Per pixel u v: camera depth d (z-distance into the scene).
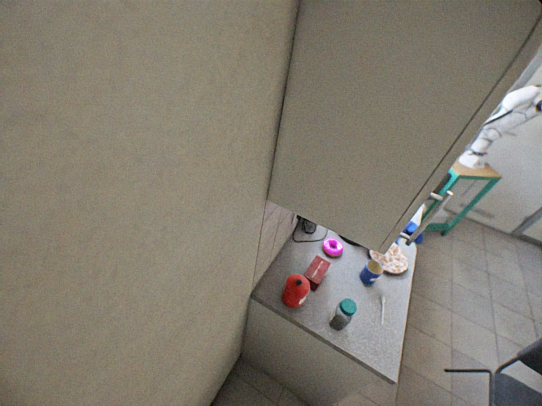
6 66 0.147
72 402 0.336
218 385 1.399
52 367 0.279
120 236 0.285
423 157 0.443
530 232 2.811
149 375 0.519
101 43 0.186
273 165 0.624
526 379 1.806
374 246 0.609
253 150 0.495
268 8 0.343
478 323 2.085
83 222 0.236
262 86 0.419
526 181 2.568
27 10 0.144
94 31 0.179
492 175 2.200
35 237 0.204
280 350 1.281
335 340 0.977
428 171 0.451
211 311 0.703
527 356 1.293
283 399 1.562
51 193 0.200
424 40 0.356
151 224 0.323
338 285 1.153
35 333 0.242
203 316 0.661
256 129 0.468
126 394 0.465
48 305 0.241
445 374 1.775
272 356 1.392
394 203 0.520
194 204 0.392
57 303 0.249
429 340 1.935
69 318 0.271
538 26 0.295
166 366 0.582
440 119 0.399
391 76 0.399
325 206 0.615
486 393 1.717
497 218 2.898
